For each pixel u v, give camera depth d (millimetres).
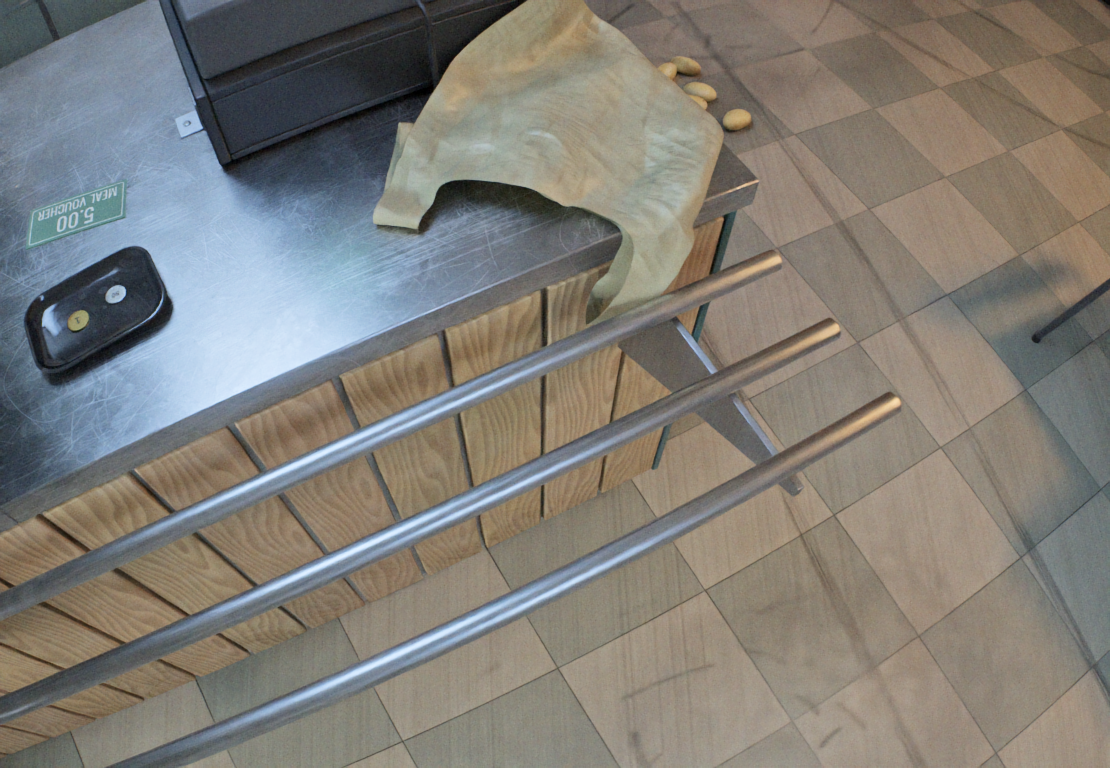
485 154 800
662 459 1651
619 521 1585
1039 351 1800
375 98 859
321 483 931
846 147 2113
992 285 1894
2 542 693
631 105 868
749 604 1504
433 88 887
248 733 606
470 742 1369
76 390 689
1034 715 1371
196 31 689
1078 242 1986
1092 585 1504
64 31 1730
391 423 747
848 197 2019
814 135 2131
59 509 705
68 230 785
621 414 1208
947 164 2104
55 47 964
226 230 782
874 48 2361
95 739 1323
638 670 1440
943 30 2452
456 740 1370
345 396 836
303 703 619
